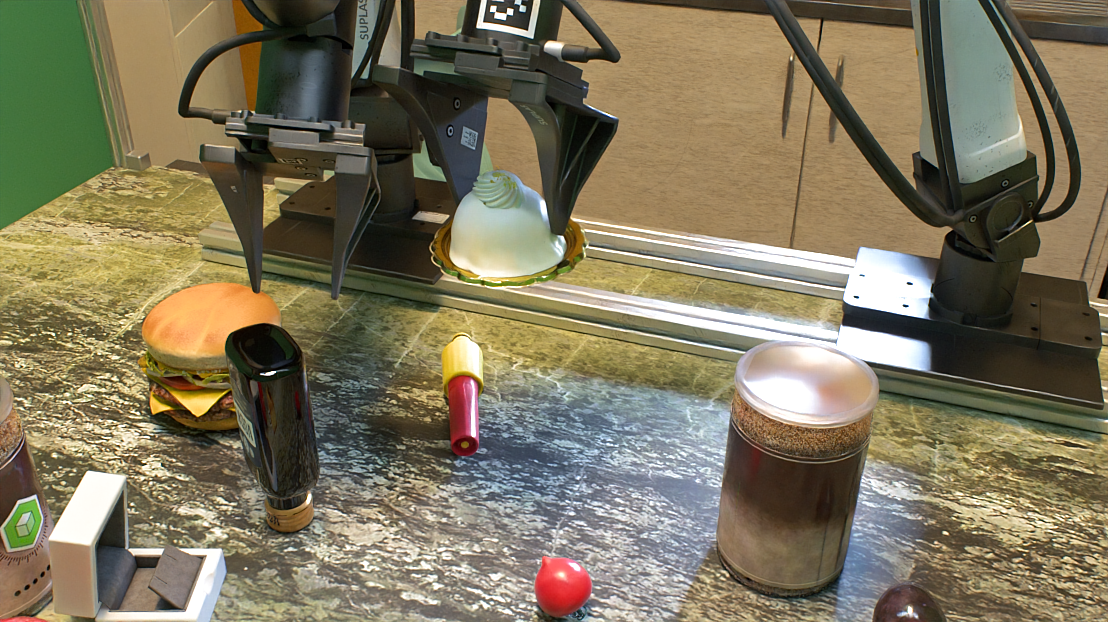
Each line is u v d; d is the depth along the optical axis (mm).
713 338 891
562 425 822
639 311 909
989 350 849
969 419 831
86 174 1200
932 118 736
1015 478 771
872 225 2247
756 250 1008
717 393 859
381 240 1005
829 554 656
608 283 1011
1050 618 658
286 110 646
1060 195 2095
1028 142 2064
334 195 1066
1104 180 2055
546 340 925
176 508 739
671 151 2306
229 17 2253
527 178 2451
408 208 1028
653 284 1010
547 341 924
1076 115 2013
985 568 694
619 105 2291
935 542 714
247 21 3166
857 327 877
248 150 697
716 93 2211
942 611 615
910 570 692
